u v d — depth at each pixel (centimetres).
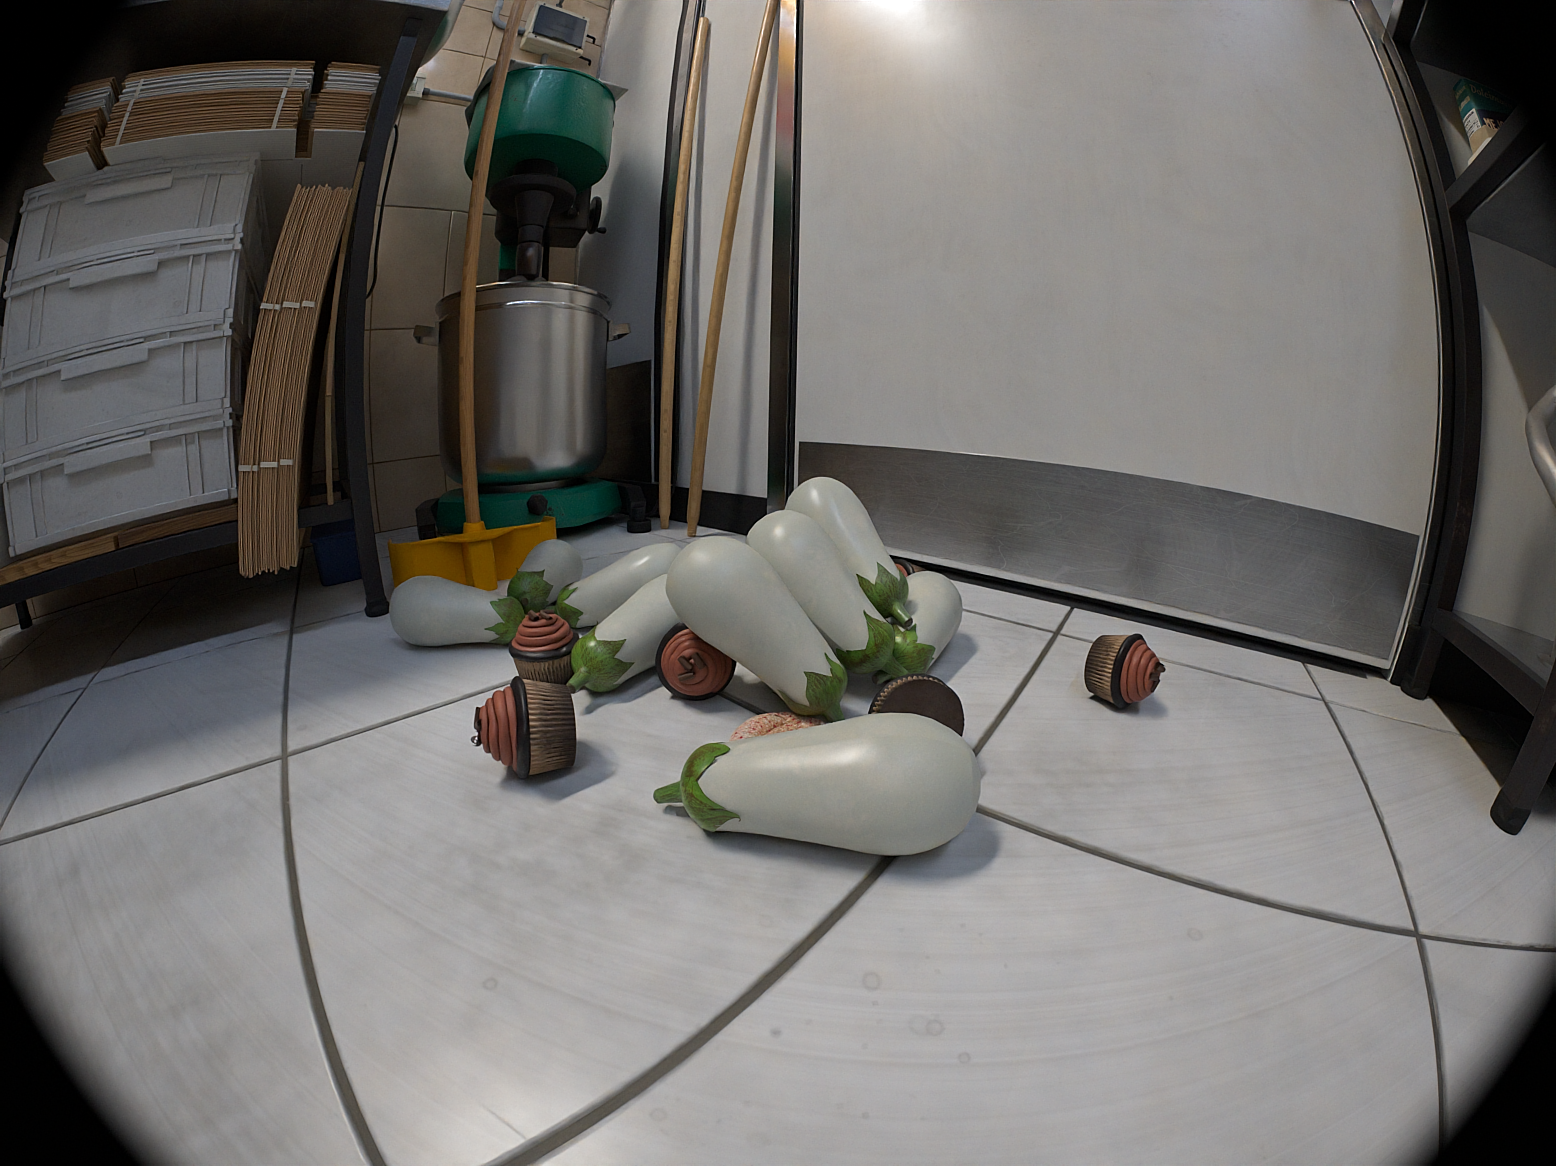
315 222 32.4
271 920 13.1
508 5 75.7
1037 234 54.6
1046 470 62.5
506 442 83.9
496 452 83.8
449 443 84.3
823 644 35.6
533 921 18.6
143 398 26.4
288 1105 5.5
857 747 23.1
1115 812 25.7
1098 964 15.9
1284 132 27.0
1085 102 43.0
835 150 69.7
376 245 65.1
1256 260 36.9
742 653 34.7
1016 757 32.4
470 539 60.6
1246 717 33.4
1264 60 23.3
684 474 111.5
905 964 17.7
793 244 80.1
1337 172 24.2
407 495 108.2
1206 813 23.7
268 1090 5.5
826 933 19.7
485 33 76.4
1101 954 16.4
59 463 16.8
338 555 63.0
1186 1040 10.8
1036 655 48.7
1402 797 17.8
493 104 47.0
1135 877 20.4
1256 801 23.4
